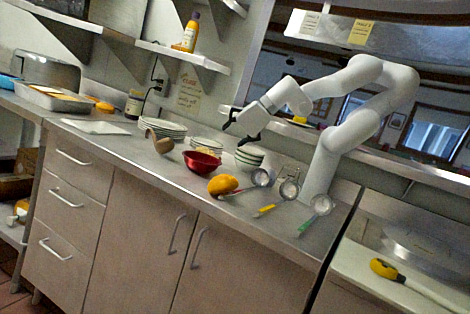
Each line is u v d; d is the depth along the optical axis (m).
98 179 1.151
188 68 1.755
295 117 1.531
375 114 1.024
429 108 8.095
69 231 1.251
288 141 1.501
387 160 1.169
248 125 1.088
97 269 1.183
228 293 0.909
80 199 1.207
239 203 0.964
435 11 1.284
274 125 1.373
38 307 1.479
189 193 0.931
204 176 1.126
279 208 1.032
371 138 8.683
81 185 1.199
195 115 1.753
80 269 1.231
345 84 1.032
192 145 1.508
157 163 1.111
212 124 1.702
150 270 1.053
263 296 0.855
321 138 1.158
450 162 7.883
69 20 1.547
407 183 1.273
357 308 0.743
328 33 1.346
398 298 0.665
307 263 0.770
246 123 1.085
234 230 0.887
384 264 0.747
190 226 0.961
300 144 1.473
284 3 4.414
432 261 0.889
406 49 1.213
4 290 1.534
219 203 0.914
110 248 1.142
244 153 1.316
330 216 1.114
